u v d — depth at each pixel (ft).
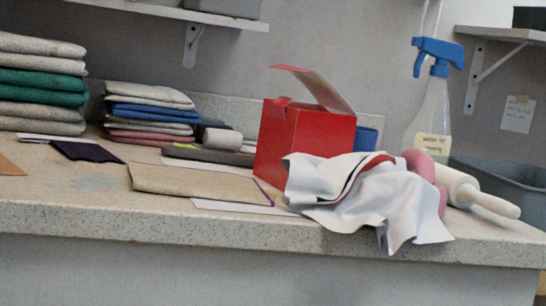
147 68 4.862
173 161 3.859
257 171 3.788
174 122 4.251
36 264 2.846
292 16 5.062
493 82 5.572
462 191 3.767
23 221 2.719
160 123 4.218
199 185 3.266
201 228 2.908
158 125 4.218
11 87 3.939
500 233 3.401
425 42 4.177
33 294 2.863
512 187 4.600
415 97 5.420
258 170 3.779
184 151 3.952
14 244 2.810
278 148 3.599
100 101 4.738
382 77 5.322
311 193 3.182
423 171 3.419
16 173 3.071
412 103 5.422
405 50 5.332
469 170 5.058
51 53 3.993
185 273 3.014
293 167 3.153
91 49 4.745
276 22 5.039
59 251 2.861
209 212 2.955
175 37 4.875
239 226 2.949
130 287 2.963
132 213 2.823
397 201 3.167
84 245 2.882
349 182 3.150
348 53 5.219
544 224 4.543
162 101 4.211
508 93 5.623
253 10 4.413
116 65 4.805
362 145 3.874
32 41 3.940
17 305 2.854
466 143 5.603
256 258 3.086
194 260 3.015
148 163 3.731
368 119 5.261
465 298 3.400
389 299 3.293
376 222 2.868
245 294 3.102
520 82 5.634
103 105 4.587
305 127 3.486
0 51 3.912
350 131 3.588
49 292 2.879
